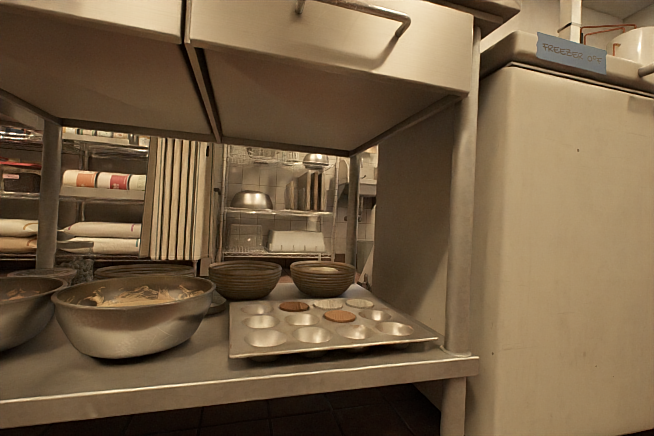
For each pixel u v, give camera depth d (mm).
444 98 579
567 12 1433
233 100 632
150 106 692
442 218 742
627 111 653
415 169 870
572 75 627
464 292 551
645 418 669
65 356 476
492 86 611
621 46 3599
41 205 857
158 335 453
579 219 615
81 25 377
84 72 534
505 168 572
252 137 923
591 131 624
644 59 3458
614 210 642
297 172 2905
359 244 2790
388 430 706
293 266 924
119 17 374
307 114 695
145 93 617
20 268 2302
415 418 754
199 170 1985
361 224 3084
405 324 612
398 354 541
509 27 3590
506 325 565
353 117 701
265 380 445
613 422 642
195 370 453
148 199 2007
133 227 2110
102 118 802
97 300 563
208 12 402
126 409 396
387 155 1044
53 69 529
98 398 388
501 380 564
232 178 2743
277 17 427
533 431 584
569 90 607
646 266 670
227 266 956
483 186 621
